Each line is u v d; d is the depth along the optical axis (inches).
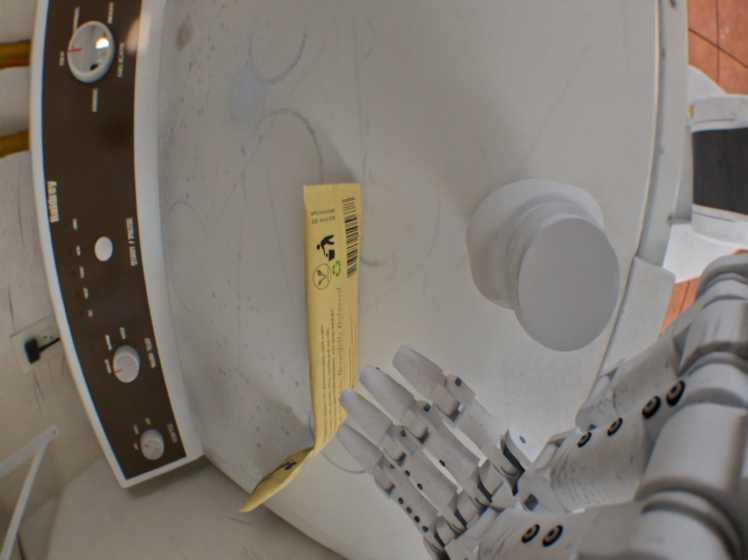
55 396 13.79
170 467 16.86
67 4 5.50
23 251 10.50
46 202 8.07
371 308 8.59
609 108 4.27
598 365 5.93
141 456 15.00
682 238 15.34
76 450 15.52
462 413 4.62
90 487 15.25
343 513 12.39
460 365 7.82
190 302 13.09
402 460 5.78
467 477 4.57
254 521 17.86
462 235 6.86
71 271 9.89
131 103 9.86
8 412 9.68
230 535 16.50
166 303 14.46
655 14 2.78
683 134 3.45
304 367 10.53
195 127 9.85
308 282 6.45
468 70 5.59
